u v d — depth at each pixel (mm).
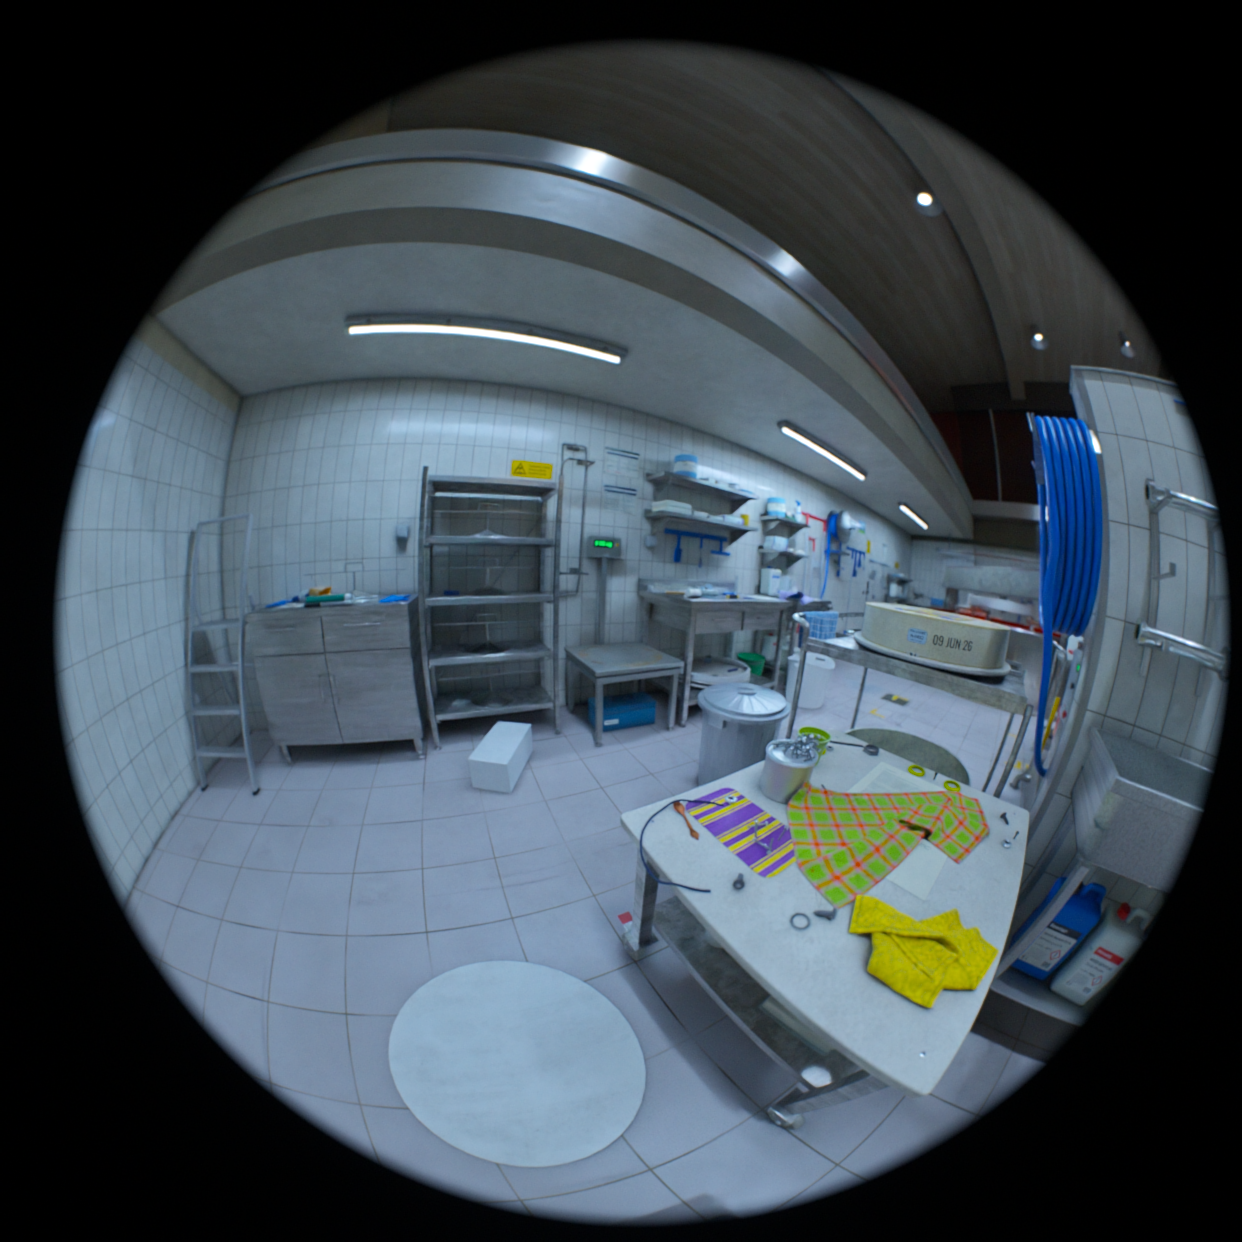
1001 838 382
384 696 1467
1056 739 883
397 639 1467
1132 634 224
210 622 898
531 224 594
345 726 1362
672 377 1852
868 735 1397
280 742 1140
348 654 1336
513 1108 201
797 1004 226
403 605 1438
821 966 274
